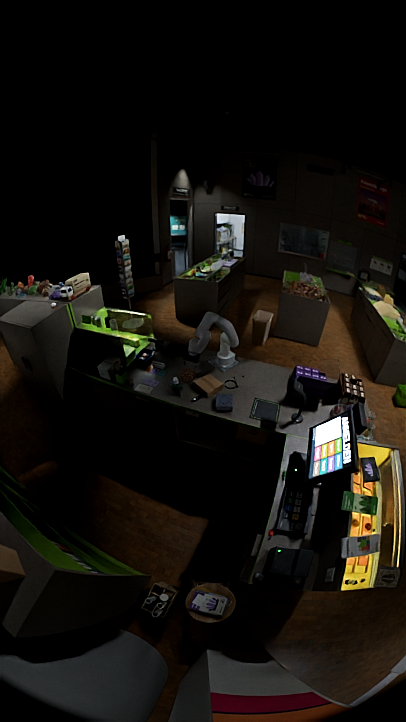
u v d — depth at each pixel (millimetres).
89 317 1907
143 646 615
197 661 516
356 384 1614
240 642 729
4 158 1949
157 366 1921
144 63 730
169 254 5804
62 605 325
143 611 975
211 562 1403
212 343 3978
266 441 1869
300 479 1105
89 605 469
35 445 2205
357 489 905
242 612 991
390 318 3159
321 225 5550
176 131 3506
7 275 5879
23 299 2073
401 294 6367
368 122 1341
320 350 3856
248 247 6913
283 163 4721
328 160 4087
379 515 809
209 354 2078
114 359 1818
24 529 627
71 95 1006
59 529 1168
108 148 3919
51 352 1731
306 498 994
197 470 2156
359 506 716
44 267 7417
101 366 1750
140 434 2119
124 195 4823
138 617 916
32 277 2258
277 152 4533
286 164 4710
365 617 612
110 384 1784
